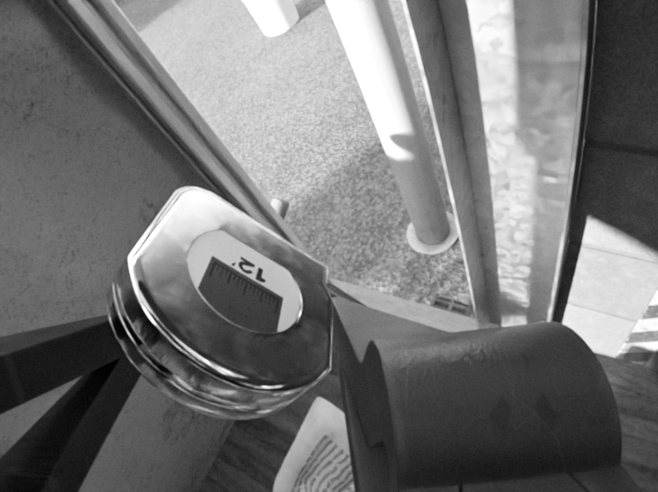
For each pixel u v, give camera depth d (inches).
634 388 9.84
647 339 26.86
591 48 12.89
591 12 11.03
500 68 16.19
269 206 11.75
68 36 6.97
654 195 16.69
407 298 51.29
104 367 3.56
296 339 3.87
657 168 15.46
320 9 102.02
